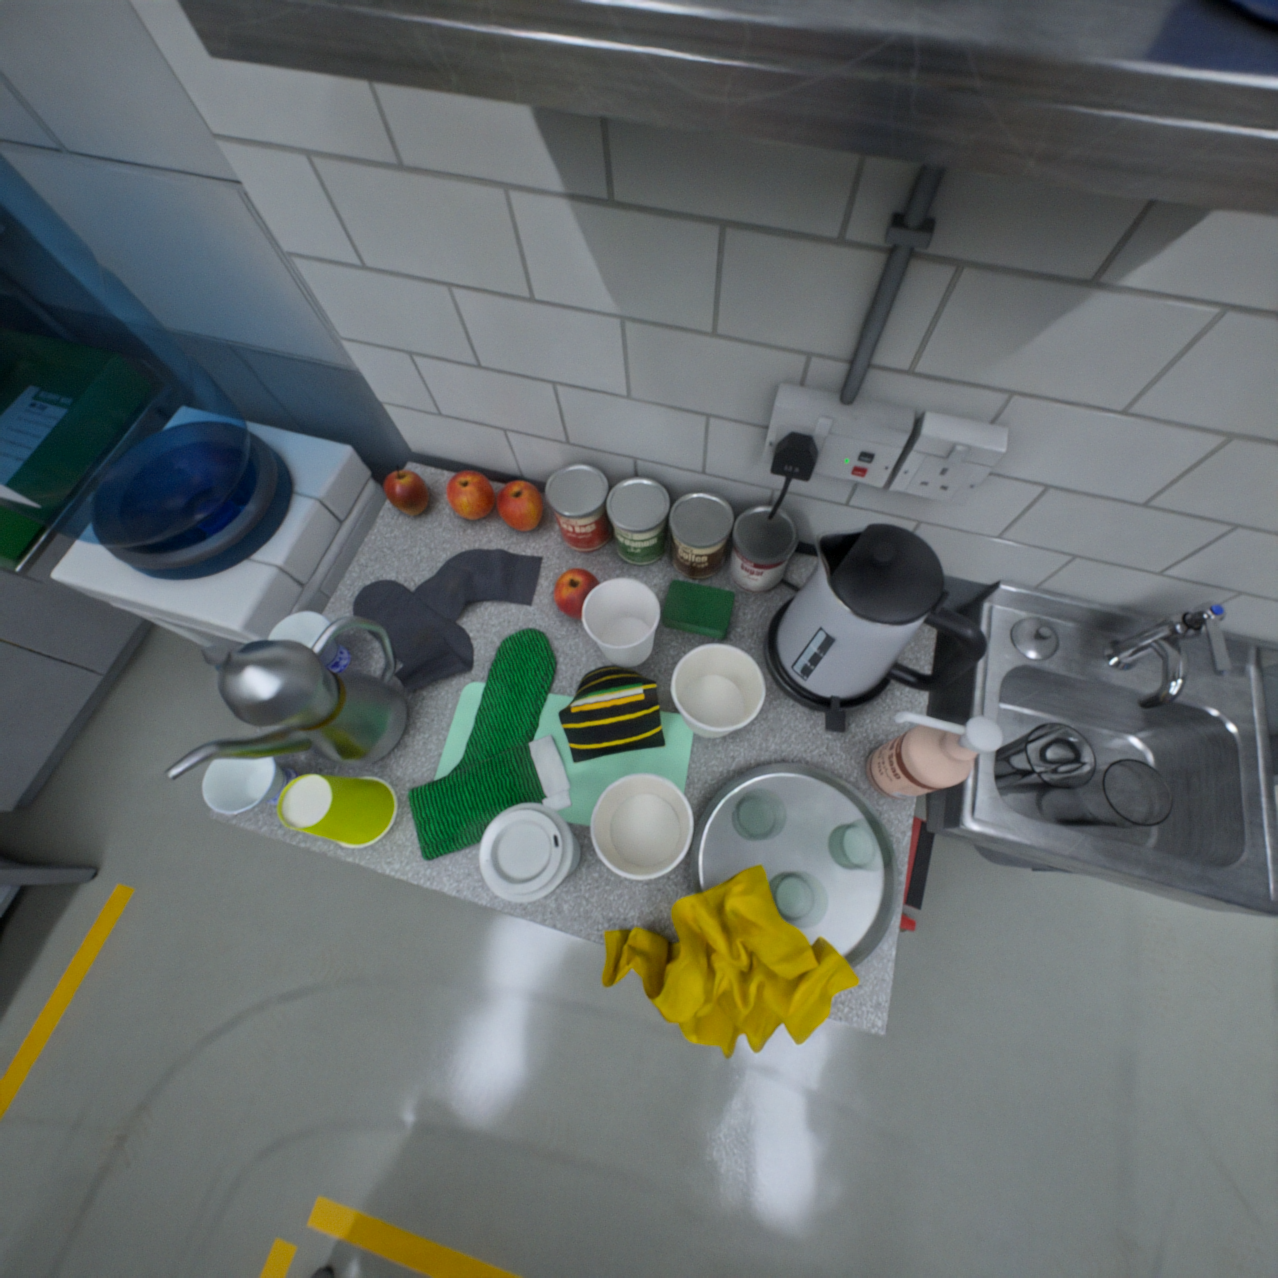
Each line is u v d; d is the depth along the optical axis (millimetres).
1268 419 463
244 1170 1271
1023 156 200
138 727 1654
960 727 483
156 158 529
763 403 593
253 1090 1326
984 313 449
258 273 624
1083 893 1455
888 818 662
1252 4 177
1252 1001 1363
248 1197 1254
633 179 431
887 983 600
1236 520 562
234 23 231
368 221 527
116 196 582
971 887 1464
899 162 376
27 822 1559
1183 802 767
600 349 588
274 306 665
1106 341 442
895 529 548
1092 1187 1239
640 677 667
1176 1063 1319
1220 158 187
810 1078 1319
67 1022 1382
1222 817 711
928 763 538
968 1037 1344
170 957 1431
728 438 654
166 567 693
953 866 1483
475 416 747
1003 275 420
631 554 764
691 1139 1280
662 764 685
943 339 477
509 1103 1310
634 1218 1231
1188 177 193
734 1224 1225
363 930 1448
